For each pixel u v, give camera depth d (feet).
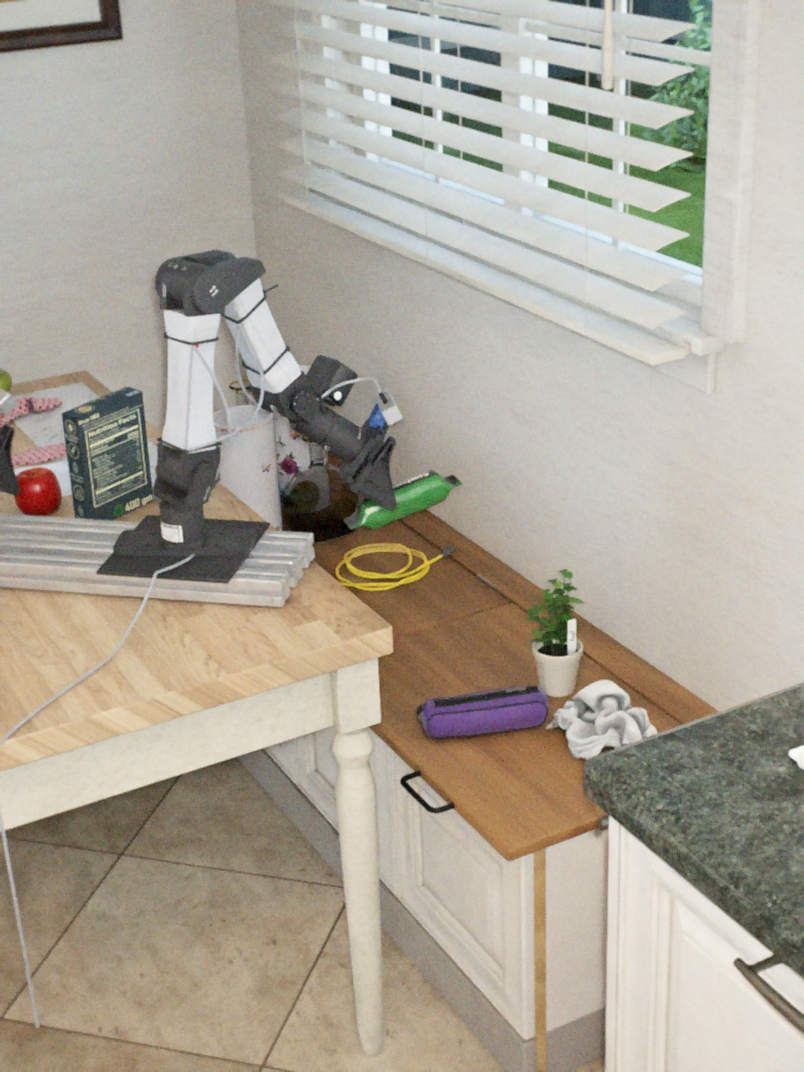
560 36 8.498
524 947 7.643
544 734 8.177
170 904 9.472
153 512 8.451
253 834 10.074
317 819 9.726
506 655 8.930
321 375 7.960
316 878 9.643
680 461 8.112
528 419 9.336
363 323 10.973
